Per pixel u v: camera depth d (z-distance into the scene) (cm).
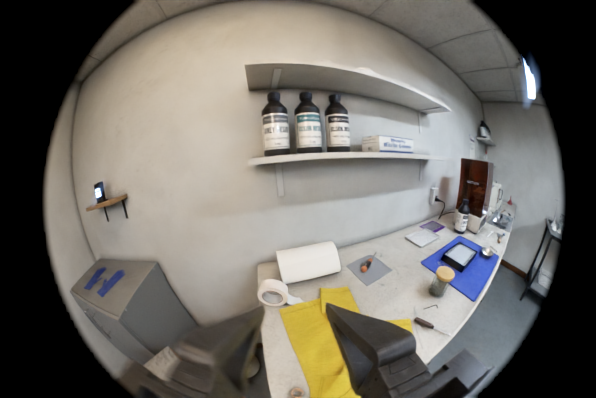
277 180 62.8
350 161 69.0
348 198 73.3
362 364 5.4
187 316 64.0
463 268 40.2
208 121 50.2
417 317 31.0
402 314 35.1
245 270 69.6
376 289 48.3
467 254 46.2
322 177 67.6
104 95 22.5
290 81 48.0
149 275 45.9
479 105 98.0
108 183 38.6
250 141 56.8
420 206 90.1
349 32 50.8
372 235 83.4
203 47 38.4
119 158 39.1
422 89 69.5
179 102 43.9
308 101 46.6
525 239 54.2
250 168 59.4
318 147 50.1
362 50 55.4
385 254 67.5
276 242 69.8
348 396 14.5
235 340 5.4
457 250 51.6
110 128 32.2
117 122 33.5
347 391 16.1
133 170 43.7
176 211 54.8
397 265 58.3
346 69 39.2
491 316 46.0
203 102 47.3
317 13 43.8
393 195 80.5
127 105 33.5
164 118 43.6
